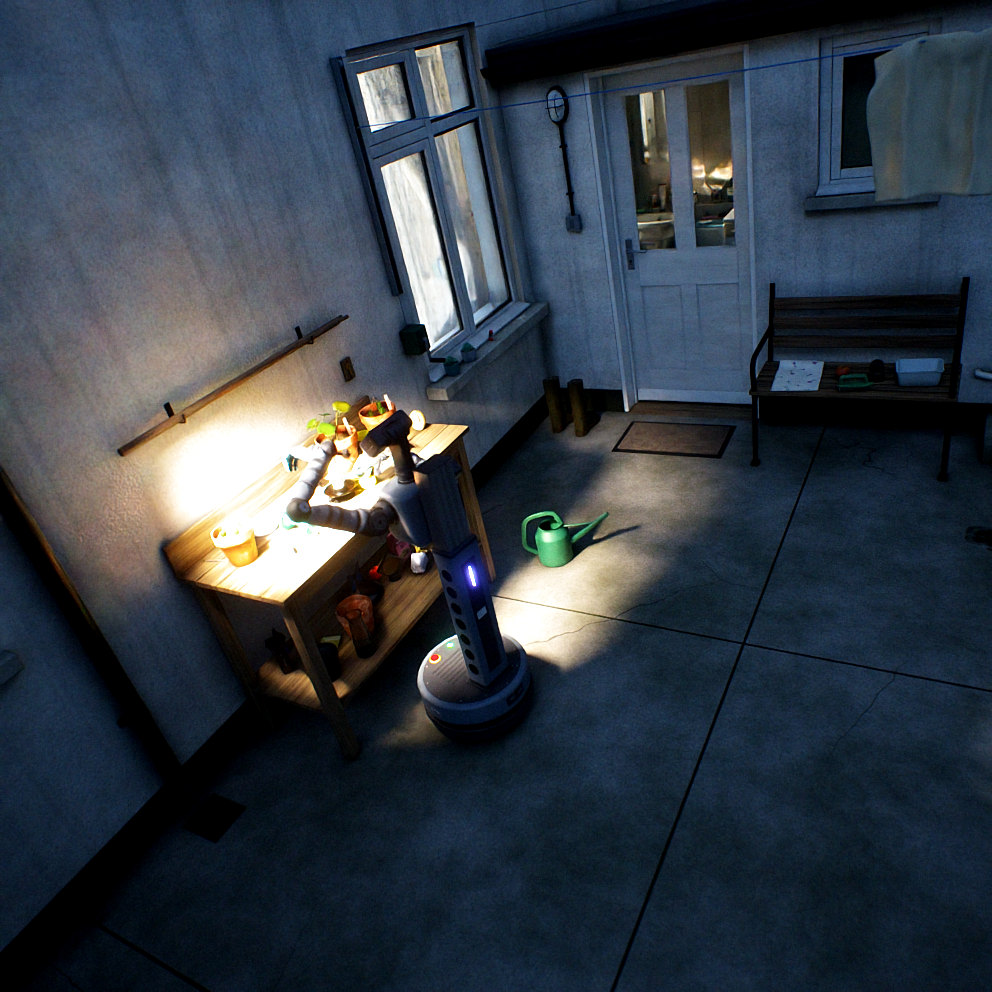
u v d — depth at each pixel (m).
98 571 2.660
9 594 2.414
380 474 3.294
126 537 2.738
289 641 3.411
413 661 3.539
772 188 4.072
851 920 2.238
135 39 2.581
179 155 2.764
